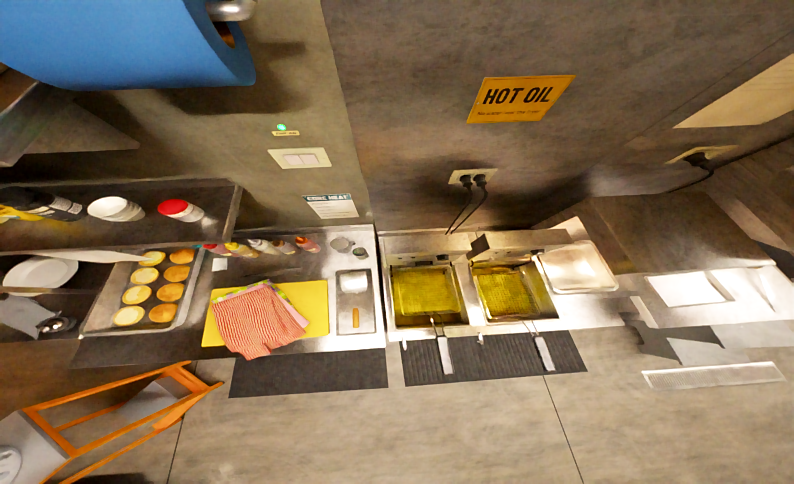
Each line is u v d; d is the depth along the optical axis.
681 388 1.447
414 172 0.618
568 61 0.343
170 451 1.305
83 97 0.353
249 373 1.483
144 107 0.376
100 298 0.846
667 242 0.585
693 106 0.446
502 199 0.831
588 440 1.329
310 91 0.366
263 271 0.958
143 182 0.573
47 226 0.550
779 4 0.288
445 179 0.665
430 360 1.520
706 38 0.323
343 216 0.897
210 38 0.214
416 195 0.756
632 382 1.466
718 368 1.500
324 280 0.925
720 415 1.385
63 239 0.533
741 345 1.137
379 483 1.243
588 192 0.817
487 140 0.508
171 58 0.221
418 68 0.339
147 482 1.244
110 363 0.797
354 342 0.829
